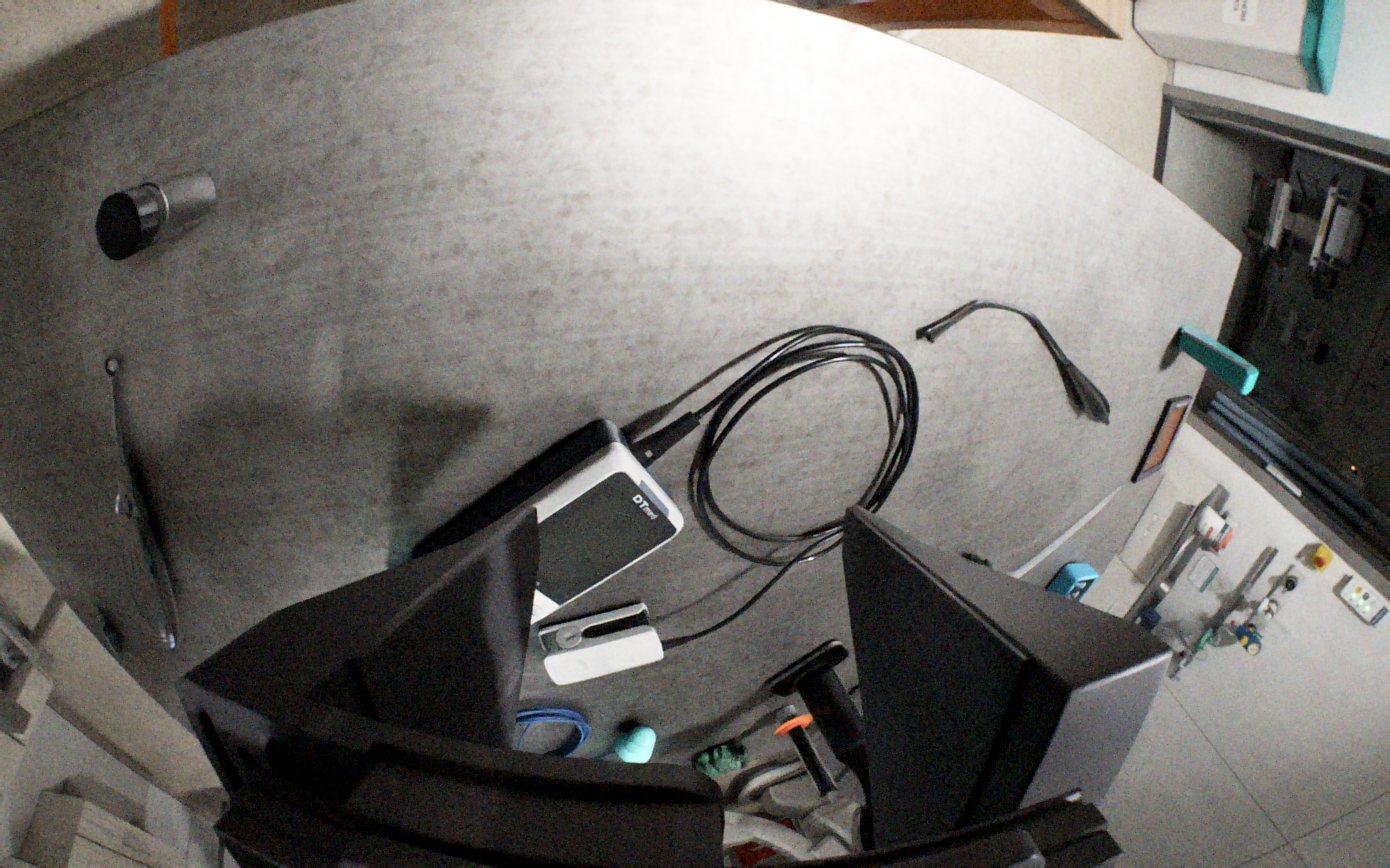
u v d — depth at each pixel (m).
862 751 0.330
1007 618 0.055
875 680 0.088
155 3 0.388
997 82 0.188
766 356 0.236
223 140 0.113
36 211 0.079
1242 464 1.229
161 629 0.169
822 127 0.185
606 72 0.153
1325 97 0.519
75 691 1.083
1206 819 1.031
